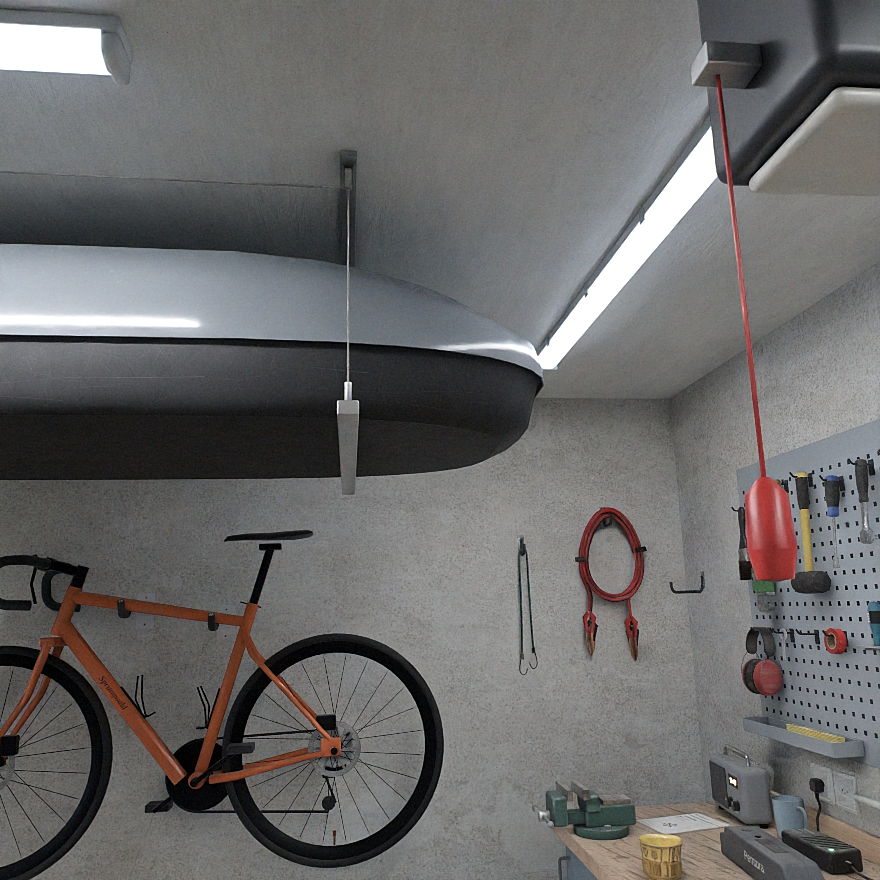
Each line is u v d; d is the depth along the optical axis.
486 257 1.781
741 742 2.504
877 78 0.546
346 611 2.756
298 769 2.627
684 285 1.968
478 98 1.221
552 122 1.287
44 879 2.472
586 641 2.776
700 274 1.904
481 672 2.764
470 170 1.422
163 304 1.347
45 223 1.575
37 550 2.682
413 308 1.442
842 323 1.993
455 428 1.520
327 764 2.418
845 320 1.980
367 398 1.397
